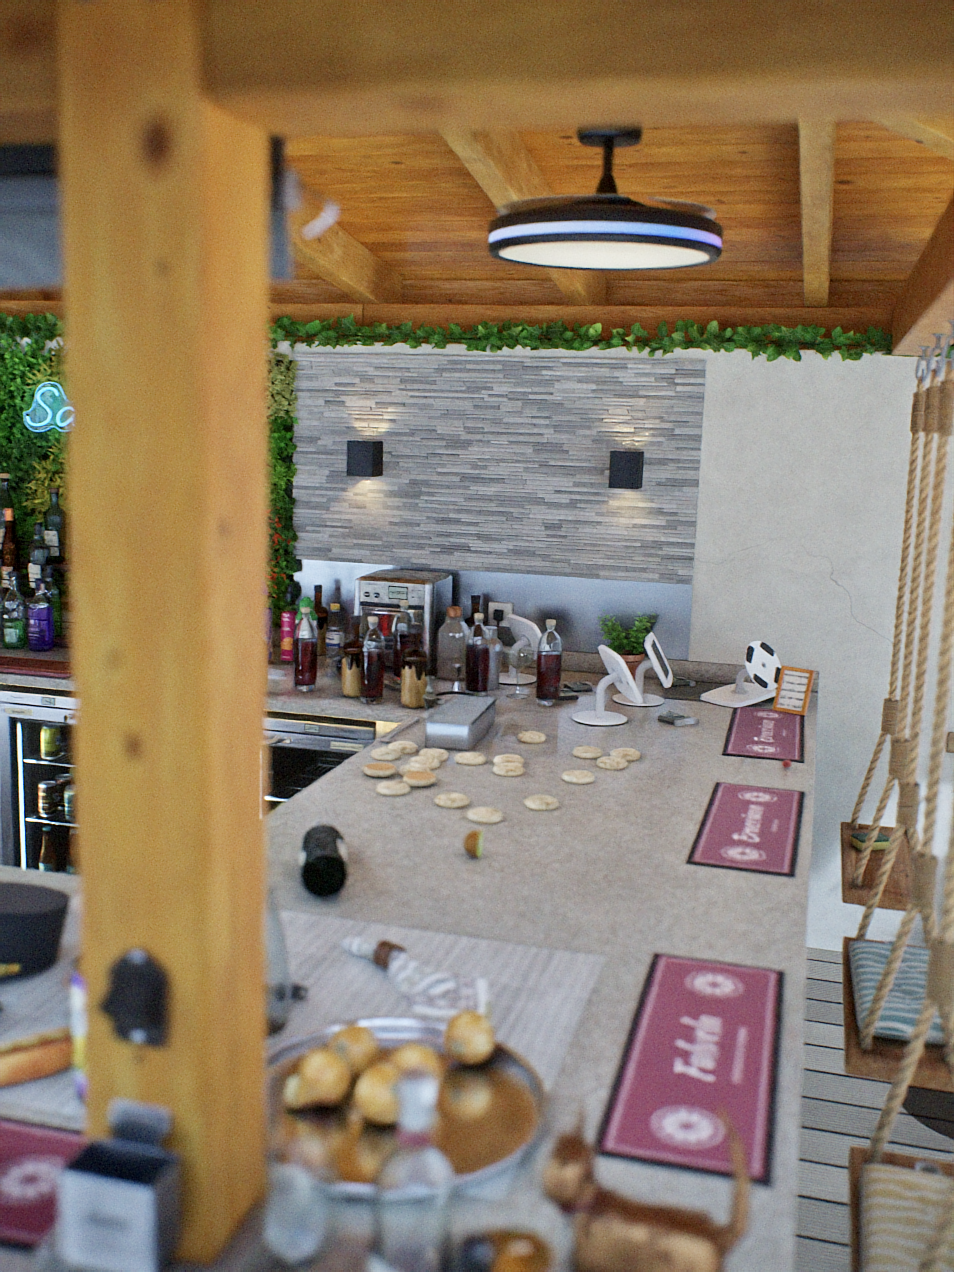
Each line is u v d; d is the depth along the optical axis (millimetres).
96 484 1132
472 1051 1719
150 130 1064
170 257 1078
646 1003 1945
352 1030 1691
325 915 2254
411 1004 1913
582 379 4319
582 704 3980
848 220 3822
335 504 4636
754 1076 1738
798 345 4287
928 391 3091
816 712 3974
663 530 4322
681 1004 1945
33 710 4160
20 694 4162
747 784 3157
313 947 2116
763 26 925
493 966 2065
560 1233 1225
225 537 1154
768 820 2862
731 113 1032
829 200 3169
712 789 3104
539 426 4387
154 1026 1190
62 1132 1552
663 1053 1793
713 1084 1713
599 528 4385
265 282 1194
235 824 1221
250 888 1266
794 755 3432
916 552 3163
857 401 4114
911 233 3904
